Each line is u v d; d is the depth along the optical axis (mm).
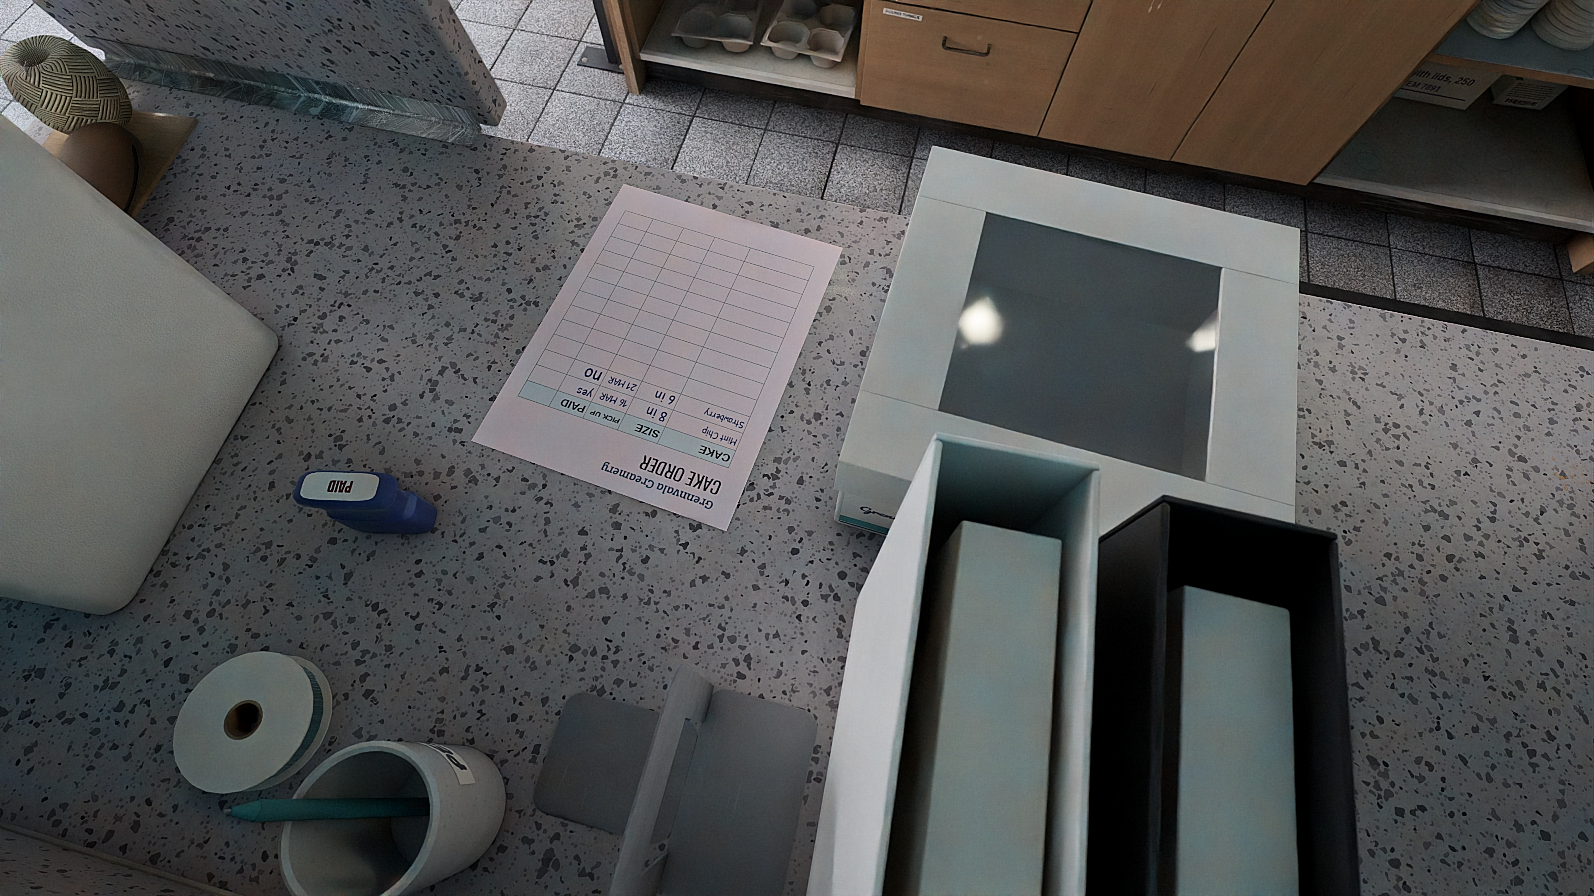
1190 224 478
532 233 631
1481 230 1793
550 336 588
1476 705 479
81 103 629
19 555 421
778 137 1901
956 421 418
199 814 446
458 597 502
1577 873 440
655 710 473
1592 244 1710
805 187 1832
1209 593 227
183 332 495
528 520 525
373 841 418
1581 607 506
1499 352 590
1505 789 458
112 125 623
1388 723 474
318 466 541
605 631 494
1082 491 233
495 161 665
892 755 194
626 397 565
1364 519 531
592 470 540
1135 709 210
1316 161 1650
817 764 461
